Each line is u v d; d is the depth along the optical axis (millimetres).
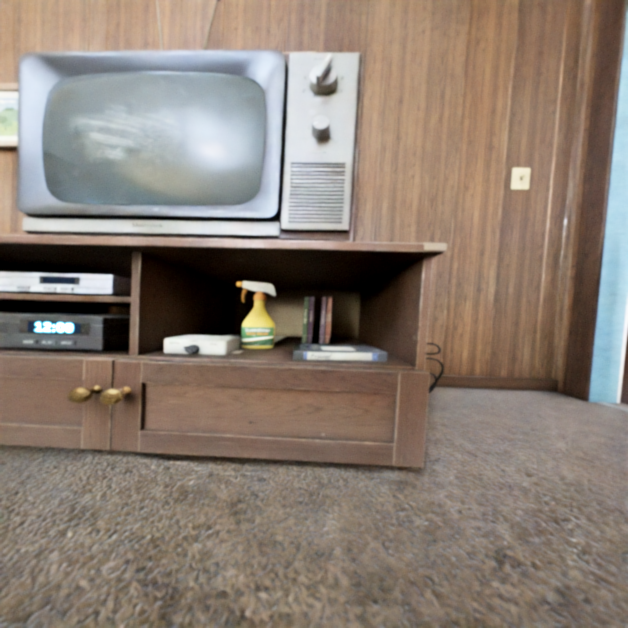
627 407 665
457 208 794
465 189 791
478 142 785
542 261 789
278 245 313
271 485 317
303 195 326
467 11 773
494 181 787
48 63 330
